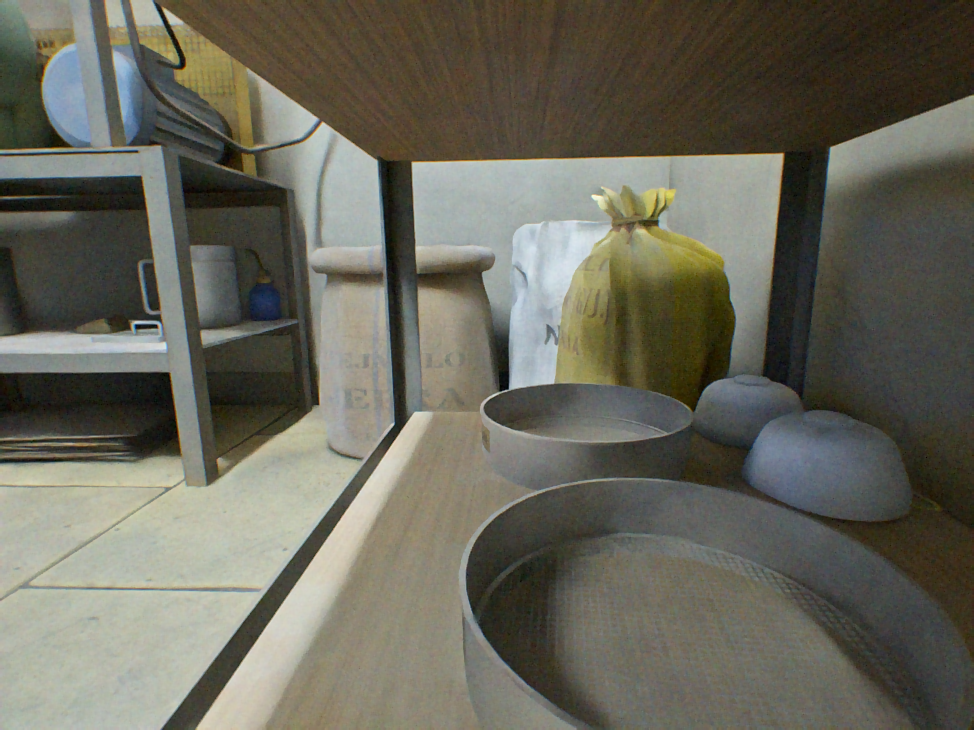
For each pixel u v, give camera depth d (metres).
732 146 0.573
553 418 0.599
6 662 0.536
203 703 0.262
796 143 0.562
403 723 0.215
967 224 0.449
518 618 0.277
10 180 0.878
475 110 0.425
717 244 1.011
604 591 0.299
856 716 0.203
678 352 0.731
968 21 0.275
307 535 0.393
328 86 0.363
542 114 0.439
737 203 0.918
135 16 1.310
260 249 1.414
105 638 0.569
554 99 0.399
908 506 0.383
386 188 0.629
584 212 1.353
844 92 0.391
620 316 0.724
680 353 0.732
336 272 0.985
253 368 1.484
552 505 0.322
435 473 0.469
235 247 1.417
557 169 1.335
